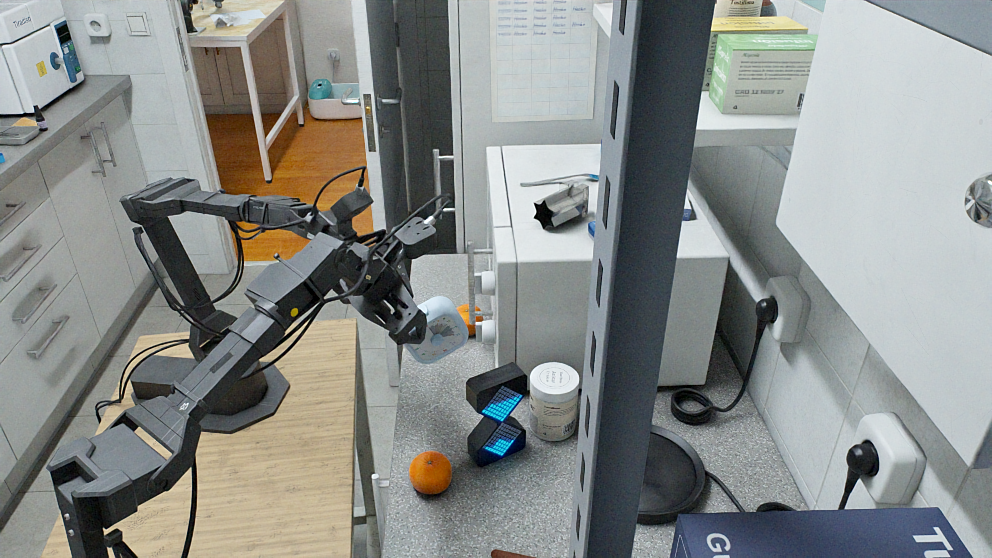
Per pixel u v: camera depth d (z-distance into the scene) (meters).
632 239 0.319
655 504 1.017
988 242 0.471
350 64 5.306
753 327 1.249
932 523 0.323
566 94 1.479
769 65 0.811
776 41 0.828
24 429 2.158
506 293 1.120
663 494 1.032
